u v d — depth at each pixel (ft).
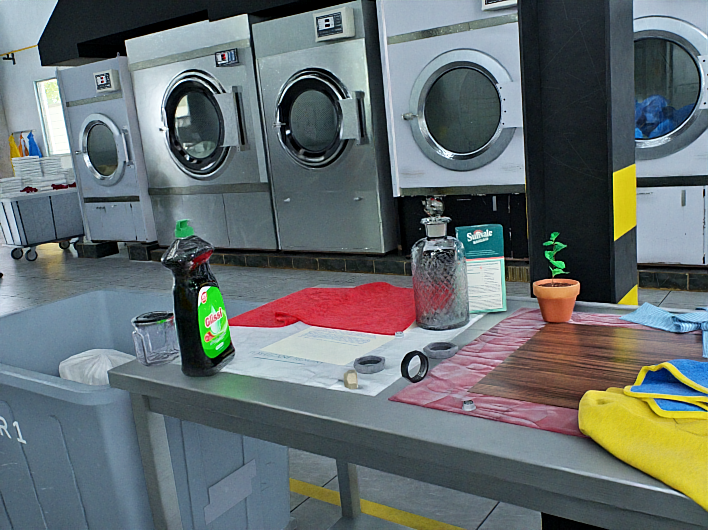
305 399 3.425
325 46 18.385
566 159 5.363
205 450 5.261
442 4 16.111
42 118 41.987
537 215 5.419
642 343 3.682
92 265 24.911
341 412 3.227
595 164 5.243
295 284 18.543
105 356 6.848
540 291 4.126
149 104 23.015
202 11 20.838
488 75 15.783
